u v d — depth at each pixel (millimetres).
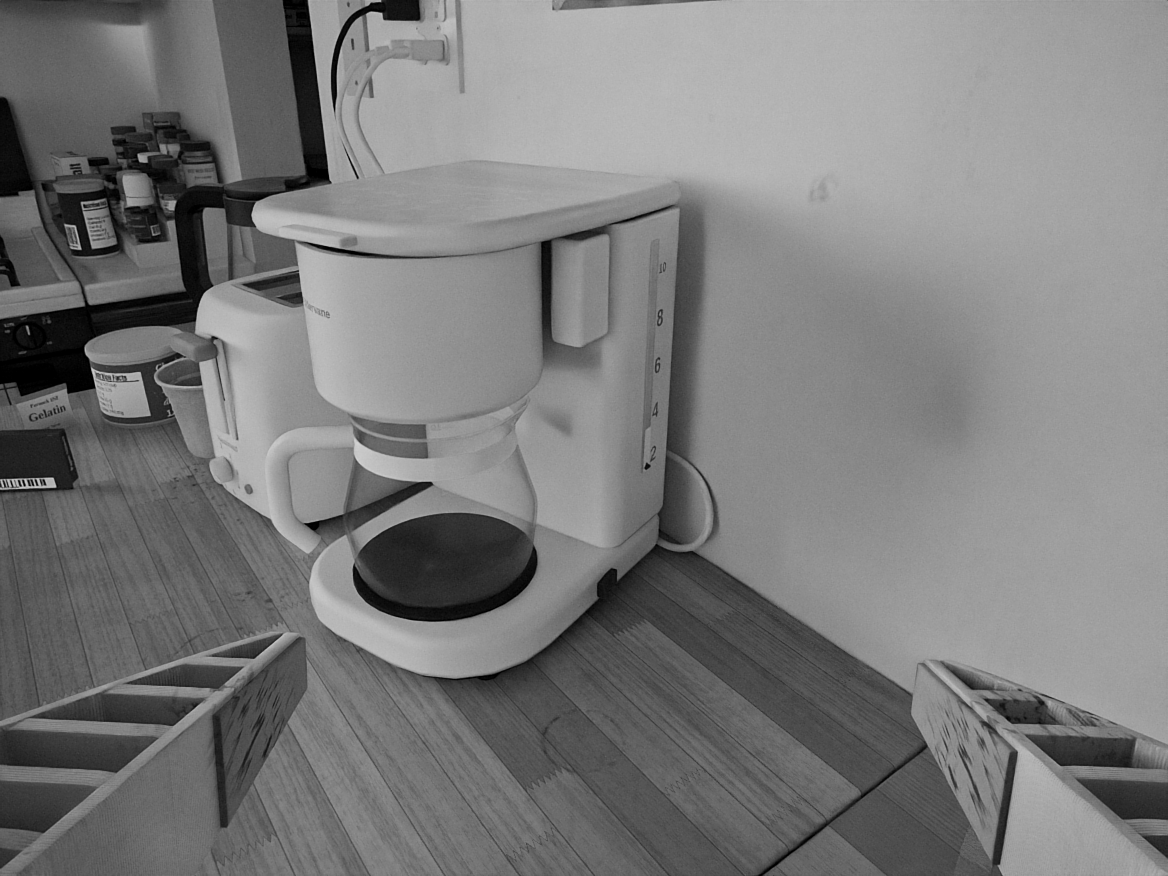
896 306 474
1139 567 401
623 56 606
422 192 499
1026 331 417
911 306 466
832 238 498
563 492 607
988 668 485
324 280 445
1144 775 92
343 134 824
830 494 551
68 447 762
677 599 625
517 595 559
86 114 1880
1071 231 388
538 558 600
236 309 657
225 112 1493
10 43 1755
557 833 439
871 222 473
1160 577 394
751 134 528
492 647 521
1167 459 379
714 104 547
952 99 418
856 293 494
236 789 107
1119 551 407
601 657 566
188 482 787
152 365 875
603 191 505
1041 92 383
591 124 656
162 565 662
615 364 543
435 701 527
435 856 427
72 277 1434
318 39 1061
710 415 629
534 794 462
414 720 512
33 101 1814
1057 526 429
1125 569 407
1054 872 90
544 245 536
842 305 504
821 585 579
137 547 685
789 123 502
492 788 466
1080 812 86
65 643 576
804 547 583
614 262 513
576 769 478
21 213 1801
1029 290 411
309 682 542
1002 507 452
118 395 877
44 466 758
